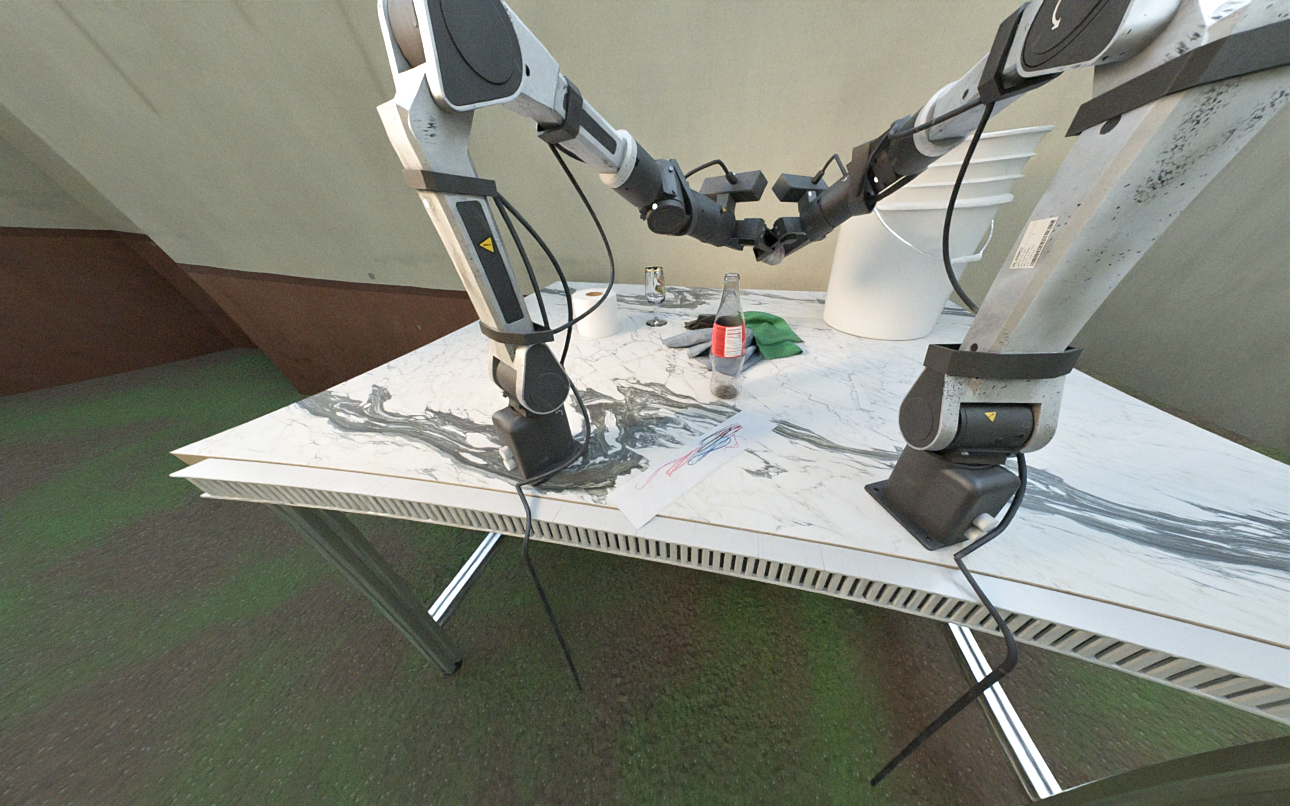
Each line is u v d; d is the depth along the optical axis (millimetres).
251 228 1649
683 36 994
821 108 1010
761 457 476
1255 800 464
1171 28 215
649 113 1094
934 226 672
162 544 1392
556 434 446
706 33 982
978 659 817
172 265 2506
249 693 999
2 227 2229
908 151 407
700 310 1027
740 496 418
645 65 1040
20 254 2258
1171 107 212
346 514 1452
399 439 522
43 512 1555
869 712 905
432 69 249
